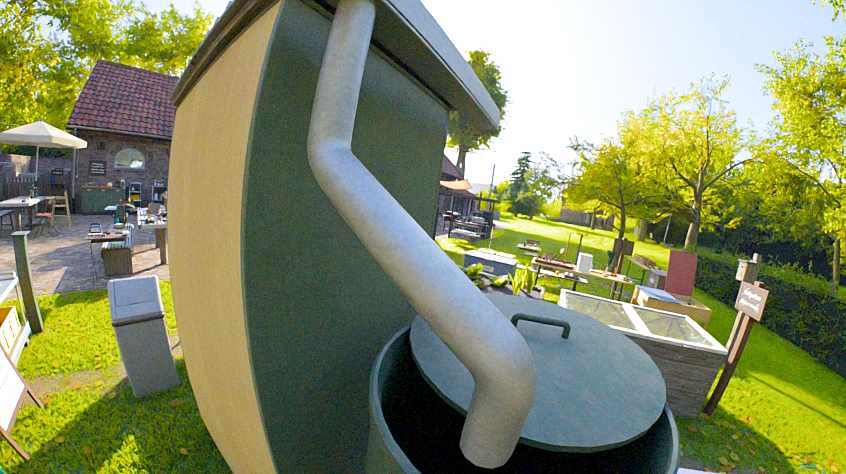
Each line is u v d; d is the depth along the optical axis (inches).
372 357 25.50
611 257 348.57
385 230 9.31
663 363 61.36
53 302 42.16
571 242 659.62
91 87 152.77
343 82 11.03
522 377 7.27
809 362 60.85
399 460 8.42
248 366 13.99
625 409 10.98
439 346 17.23
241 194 12.49
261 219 13.18
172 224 29.88
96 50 441.66
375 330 25.30
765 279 134.10
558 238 731.11
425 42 15.14
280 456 15.14
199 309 21.09
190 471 27.99
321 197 16.93
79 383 27.60
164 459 26.56
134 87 215.80
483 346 7.58
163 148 243.41
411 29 13.62
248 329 13.08
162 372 43.22
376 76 18.94
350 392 22.83
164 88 263.02
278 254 14.56
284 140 13.52
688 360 57.09
